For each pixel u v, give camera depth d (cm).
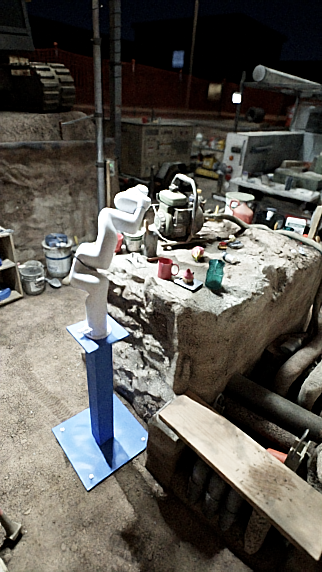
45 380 226.5
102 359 153.0
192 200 210.3
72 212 380.1
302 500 126.1
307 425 158.7
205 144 869.2
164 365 175.5
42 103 338.6
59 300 314.9
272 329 206.7
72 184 366.5
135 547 146.3
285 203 486.4
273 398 169.4
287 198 497.0
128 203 140.4
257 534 134.3
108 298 205.7
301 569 118.6
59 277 352.9
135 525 153.7
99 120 332.0
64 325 281.5
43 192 342.9
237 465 136.4
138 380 198.2
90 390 168.5
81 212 388.2
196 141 865.0
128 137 589.5
